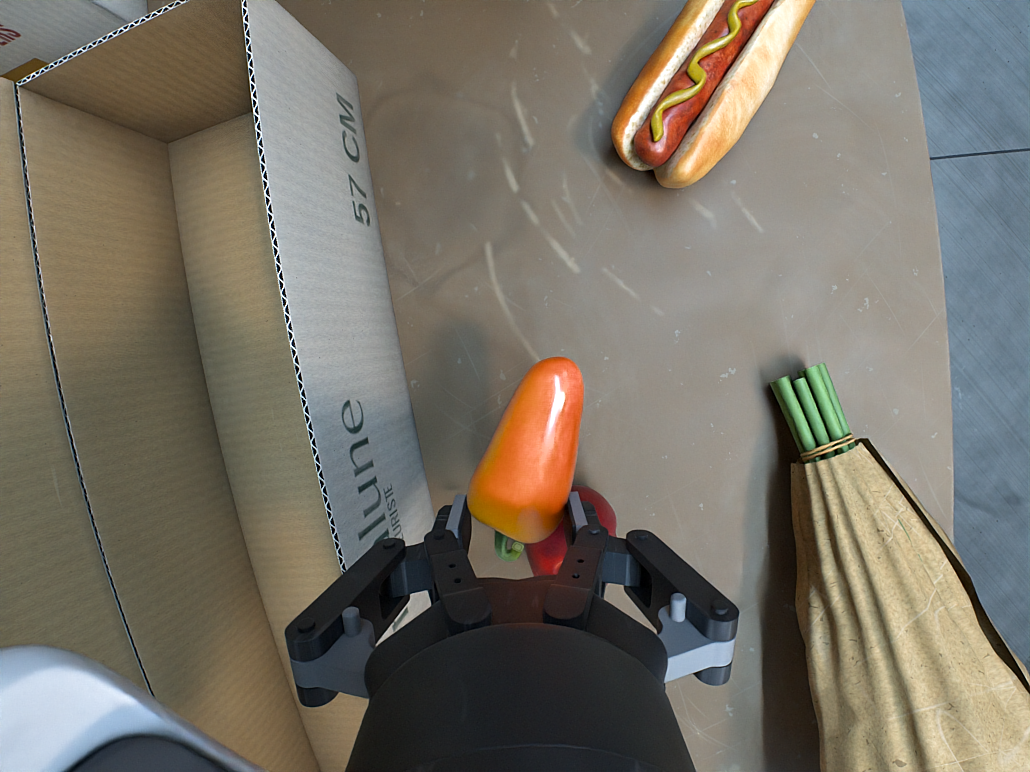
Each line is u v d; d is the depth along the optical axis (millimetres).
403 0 277
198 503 297
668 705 94
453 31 276
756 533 290
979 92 1002
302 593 330
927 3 991
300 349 201
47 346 214
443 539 175
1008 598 1129
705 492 291
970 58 995
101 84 223
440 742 68
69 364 225
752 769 310
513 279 290
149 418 271
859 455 240
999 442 1091
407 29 279
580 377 193
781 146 262
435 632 126
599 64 269
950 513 274
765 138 263
